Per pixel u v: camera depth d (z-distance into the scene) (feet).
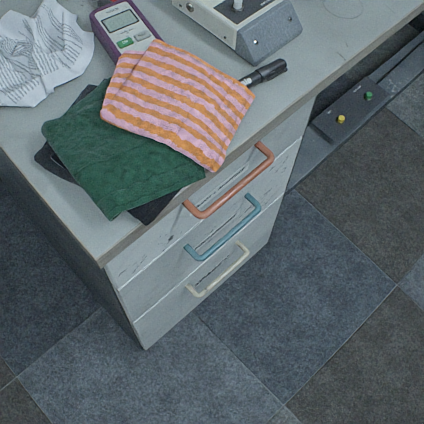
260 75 2.220
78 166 1.885
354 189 4.874
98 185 1.848
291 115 2.534
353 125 4.530
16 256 4.506
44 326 4.242
